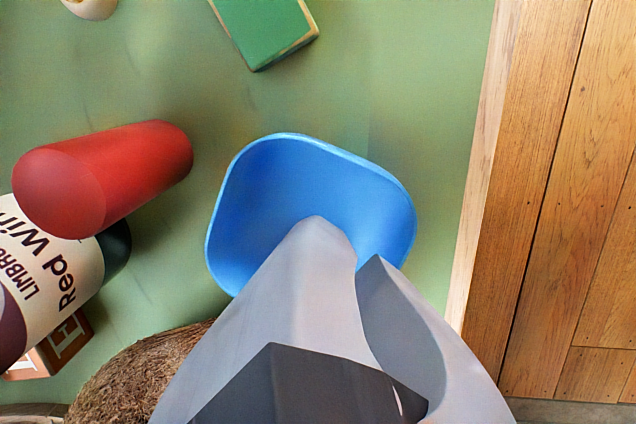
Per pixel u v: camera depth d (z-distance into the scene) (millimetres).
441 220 212
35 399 292
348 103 191
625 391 953
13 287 147
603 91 693
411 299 107
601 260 822
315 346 57
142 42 187
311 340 57
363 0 173
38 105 203
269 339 62
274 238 217
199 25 182
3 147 213
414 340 97
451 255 219
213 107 197
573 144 733
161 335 217
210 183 213
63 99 200
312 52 183
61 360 231
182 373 102
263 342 64
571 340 910
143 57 189
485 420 74
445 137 194
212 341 94
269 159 194
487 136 193
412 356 94
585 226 795
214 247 184
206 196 216
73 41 189
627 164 740
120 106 200
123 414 171
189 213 221
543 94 702
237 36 164
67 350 236
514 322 899
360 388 54
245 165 179
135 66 191
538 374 952
